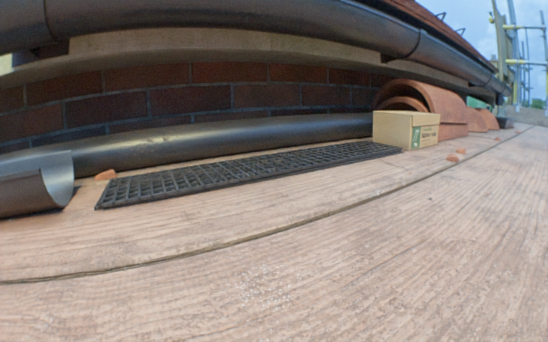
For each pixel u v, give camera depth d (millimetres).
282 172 313
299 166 331
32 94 383
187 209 226
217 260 148
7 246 125
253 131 452
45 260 123
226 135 428
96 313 91
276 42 430
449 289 102
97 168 332
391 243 156
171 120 579
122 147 345
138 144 358
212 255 153
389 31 411
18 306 74
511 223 149
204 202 243
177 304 107
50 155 248
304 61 652
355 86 854
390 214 199
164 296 112
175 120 584
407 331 83
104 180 321
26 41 174
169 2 238
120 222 194
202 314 102
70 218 193
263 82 681
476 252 127
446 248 139
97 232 173
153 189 254
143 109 539
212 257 151
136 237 171
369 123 599
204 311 104
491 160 359
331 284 123
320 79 767
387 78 932
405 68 633
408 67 640
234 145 440
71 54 267
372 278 123
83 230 174
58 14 175
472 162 351
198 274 133
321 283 124
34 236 150
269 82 690
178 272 134
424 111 556
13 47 168
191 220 204
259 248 162
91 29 224
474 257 122
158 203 240
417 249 144
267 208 226
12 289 84
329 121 539
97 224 187
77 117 459
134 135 362
